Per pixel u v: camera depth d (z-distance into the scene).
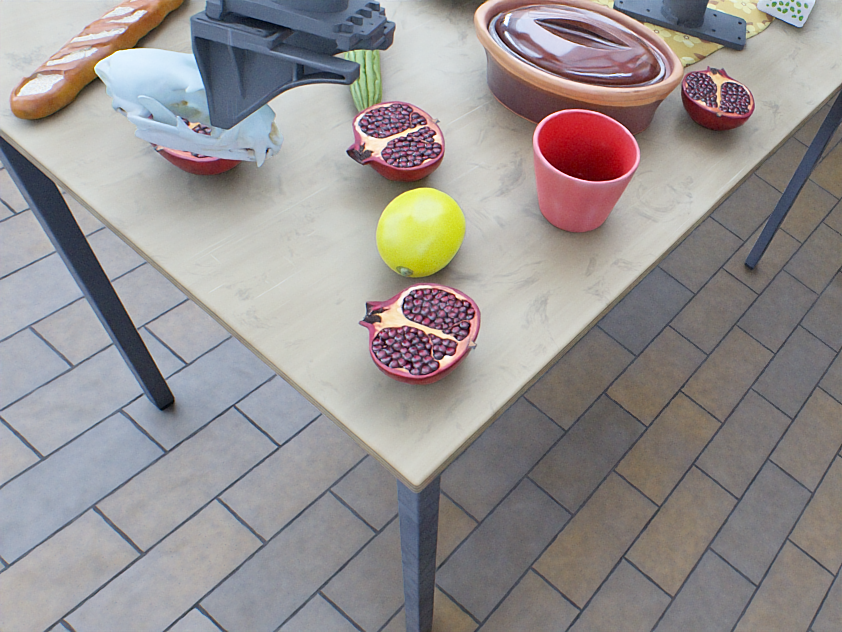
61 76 0.706
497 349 0.694
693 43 1.071
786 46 1.140
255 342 0.632
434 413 0.641
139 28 0.773
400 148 0.741
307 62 0.490
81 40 0.734
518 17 0.831
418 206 0.676
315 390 0.623
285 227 0.705
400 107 0.773
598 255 0.794
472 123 0.855
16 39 0.742
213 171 0.684
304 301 0.667
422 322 0.636
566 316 0.737
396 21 0.919
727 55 1.081
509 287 0.738
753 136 0.989
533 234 0.786
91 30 0.743
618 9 1.055
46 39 0.752
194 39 0.479
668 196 0.877
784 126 1.021
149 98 0.508
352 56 0.814
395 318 0.631
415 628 1.142
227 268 0.664
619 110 0.862
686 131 0.955
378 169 0.736
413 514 0.740
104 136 0.706
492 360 0.686
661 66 0.892
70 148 0.689
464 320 0.650
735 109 0.935
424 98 0.856
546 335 0.718
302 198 0.729
